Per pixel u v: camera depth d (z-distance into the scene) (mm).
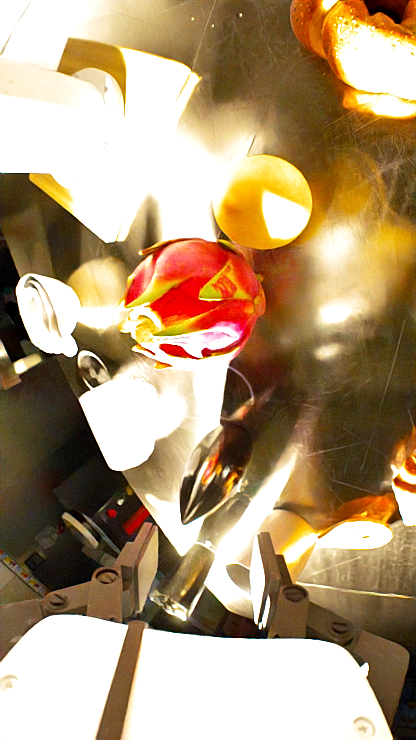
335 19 69
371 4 62
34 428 1595
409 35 58
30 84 108
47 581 1394
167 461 401
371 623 373
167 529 549
